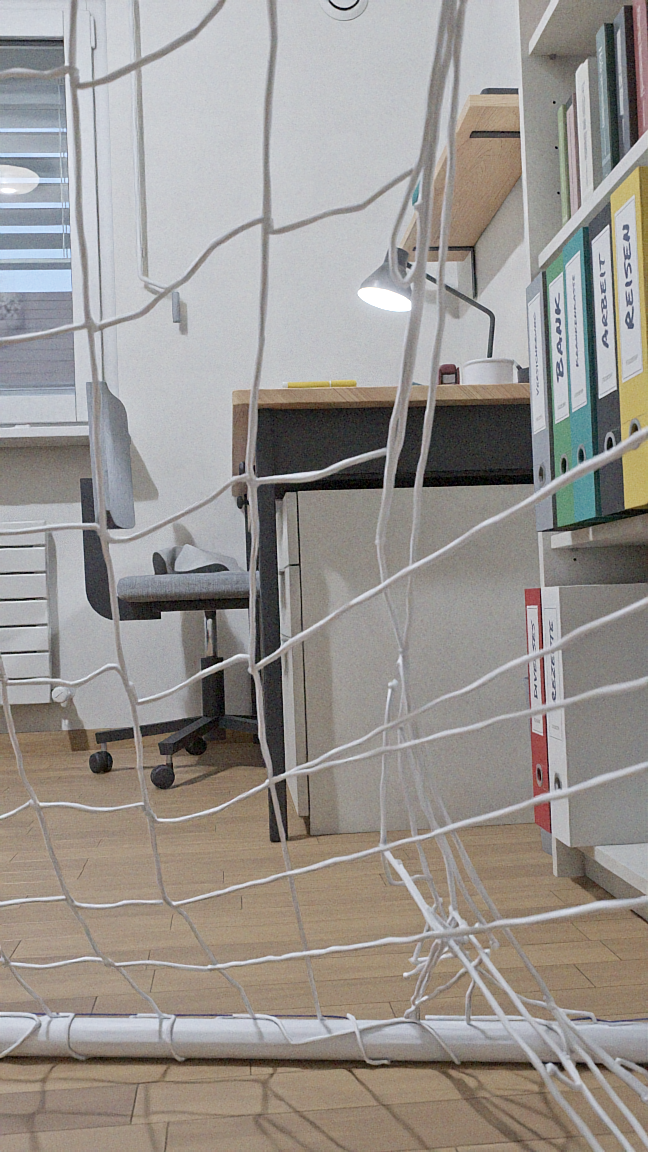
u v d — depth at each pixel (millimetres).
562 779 1322
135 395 3106
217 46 3156
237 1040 898
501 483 1963
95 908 847
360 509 1818
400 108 3196
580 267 1178
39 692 2986
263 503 1765
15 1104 842
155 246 3124
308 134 3170
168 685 3089
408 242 2898
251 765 2633
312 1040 887
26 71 499
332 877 1511
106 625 3080
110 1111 824
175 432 3113
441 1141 758
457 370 1796
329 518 1813
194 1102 834
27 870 1625
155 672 3088
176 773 2550
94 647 3076
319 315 3157
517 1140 756
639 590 1320
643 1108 796
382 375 3167
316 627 619
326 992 1061
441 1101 819
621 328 1063
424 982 809
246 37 3164
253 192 3152
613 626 1315
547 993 704
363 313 3168
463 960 637
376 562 1818
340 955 1172
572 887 1410
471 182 2500
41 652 3000
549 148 1494
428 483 1917
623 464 1072
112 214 3136
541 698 1398
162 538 3100
